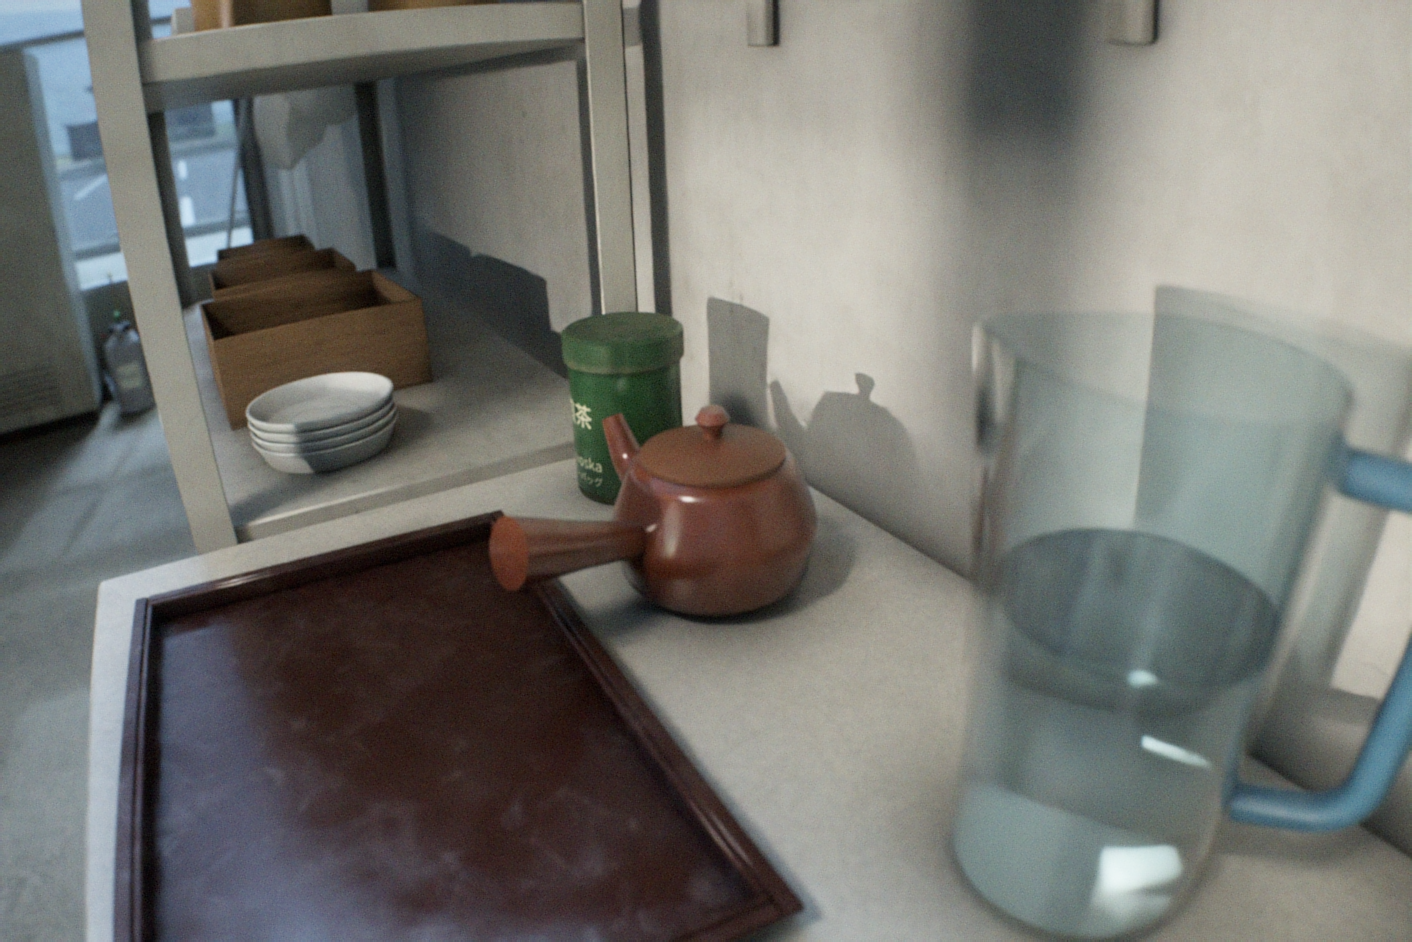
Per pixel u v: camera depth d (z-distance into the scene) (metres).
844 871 0.312
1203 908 0.277
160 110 1.108
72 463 2.985
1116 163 0.344
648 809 0.341
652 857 0.319
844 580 0.494
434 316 1.107
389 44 0.535
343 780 0.358
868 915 0.293
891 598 0.475
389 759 0.370
